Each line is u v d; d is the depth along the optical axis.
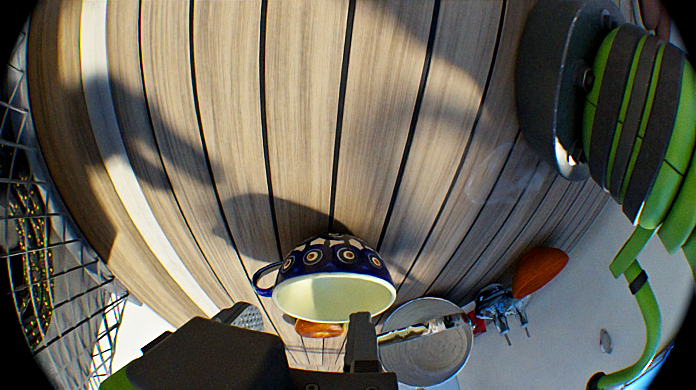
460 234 0.234
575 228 0.285
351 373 0.055
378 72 0.131
